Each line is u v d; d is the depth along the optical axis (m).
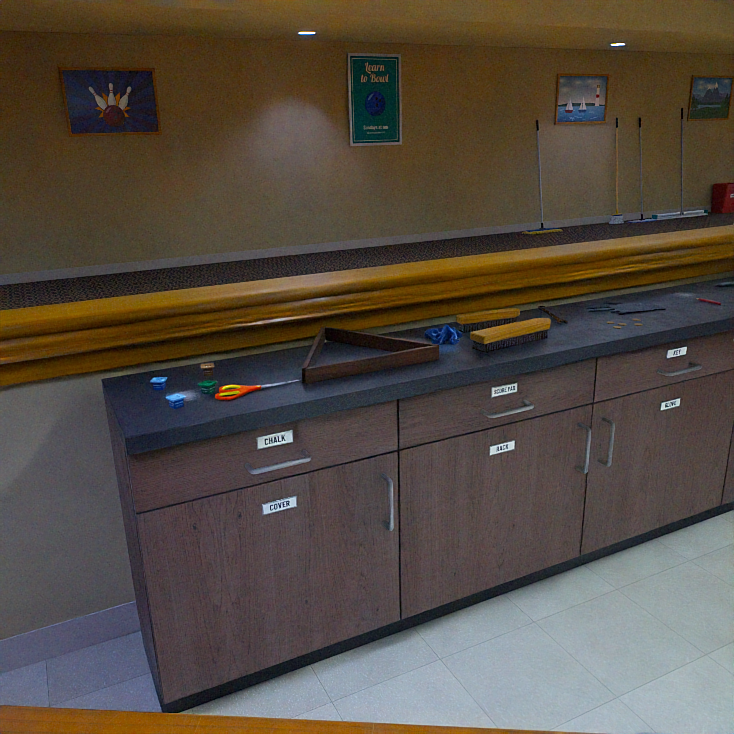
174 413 1.414
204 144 7.071
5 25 5.806
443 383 1.604
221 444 1.426
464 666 1.765
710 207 10.586
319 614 1.663
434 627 1.906
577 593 2.029
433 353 1.688
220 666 1.577
